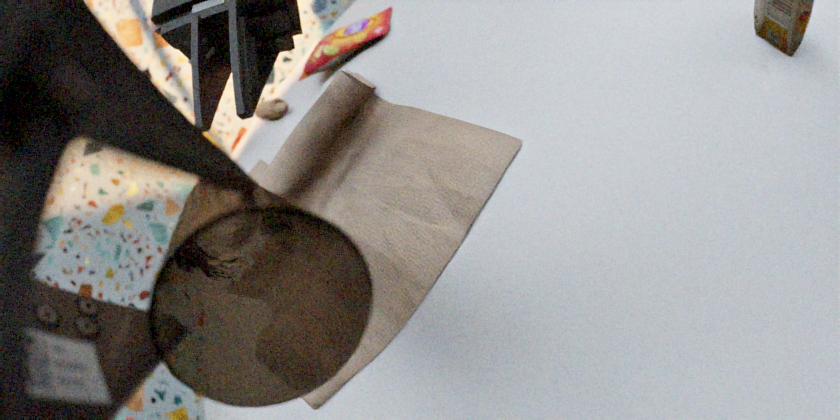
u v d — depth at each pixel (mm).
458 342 155
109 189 425
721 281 81
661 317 95
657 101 131
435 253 187
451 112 239
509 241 163
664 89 130
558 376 114
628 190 129
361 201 239
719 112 102
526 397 118
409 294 186
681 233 103
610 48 164
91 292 284
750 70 89
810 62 53
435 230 194
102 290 306
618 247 122
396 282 195
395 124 266
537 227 156
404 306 185
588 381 104
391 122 272
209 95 140
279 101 535
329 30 650
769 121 78
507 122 199
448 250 183
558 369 116
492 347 142
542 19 217
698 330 80
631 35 155
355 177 265
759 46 84
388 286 196
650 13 149
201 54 130
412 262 195
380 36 413
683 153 113
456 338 157
